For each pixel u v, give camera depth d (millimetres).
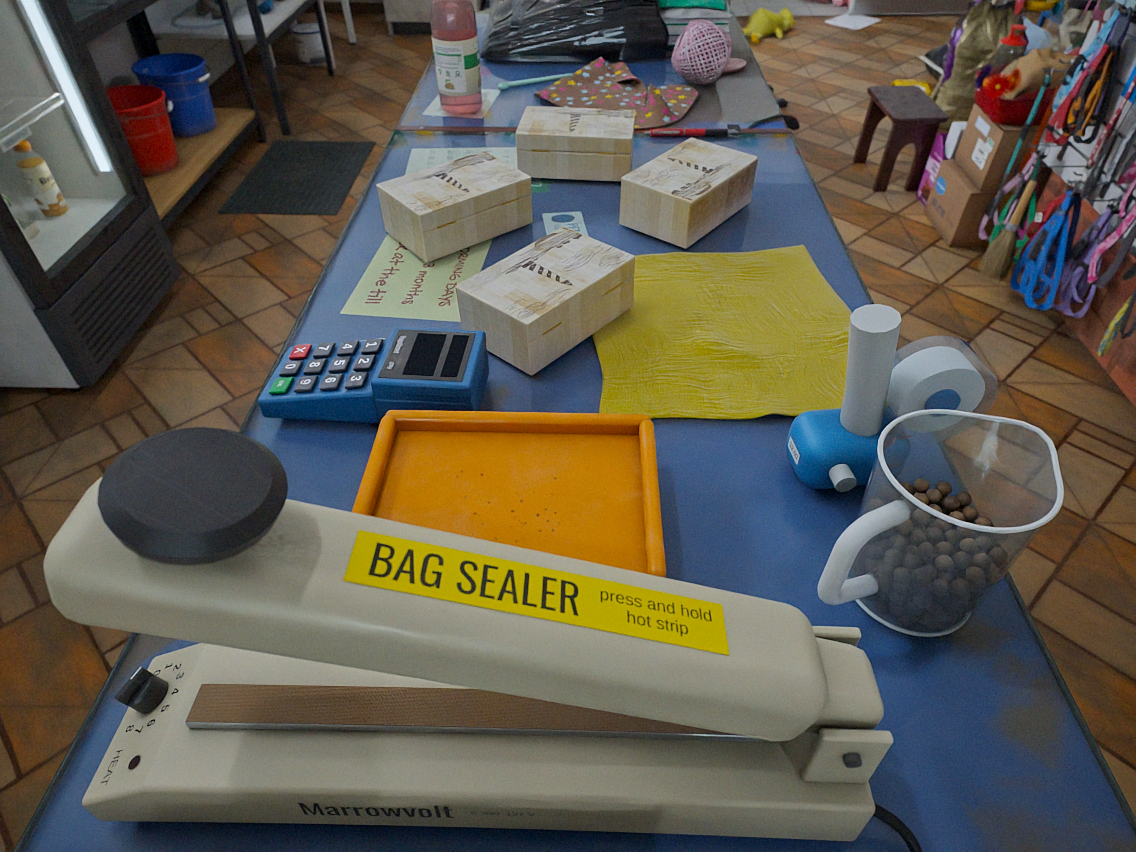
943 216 2719
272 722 393
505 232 895
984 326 2323
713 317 764
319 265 2608
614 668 315
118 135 2140
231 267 2597
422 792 374
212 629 296
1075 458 1899
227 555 273
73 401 2073
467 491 538
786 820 379
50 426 1999
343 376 641
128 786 382
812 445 560
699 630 335
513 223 896
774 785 375
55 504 1796
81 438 1964
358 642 300
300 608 292
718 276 821
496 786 375
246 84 3252
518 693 325
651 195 855
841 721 351
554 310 672
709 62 1233
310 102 3767
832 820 377
